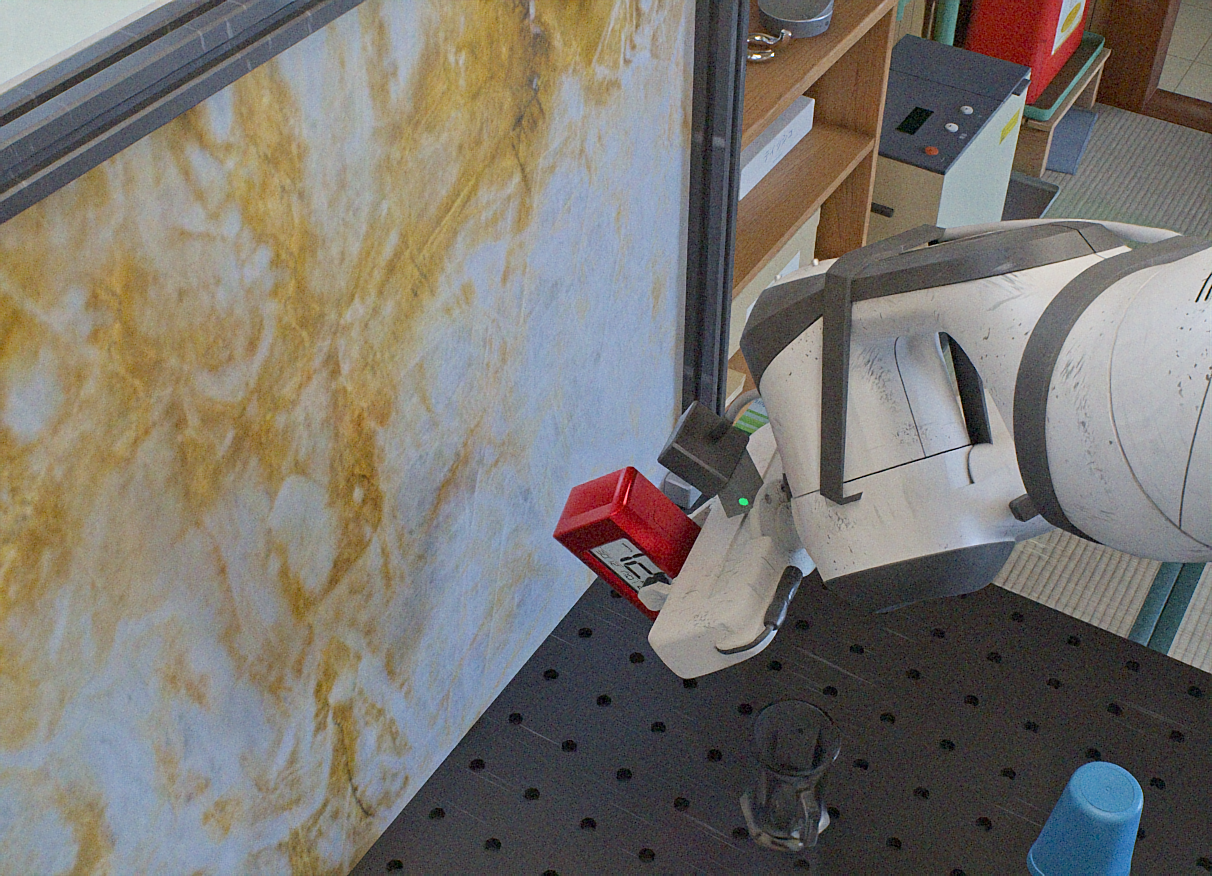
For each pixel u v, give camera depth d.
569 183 0.989
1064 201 3.233
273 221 0.738
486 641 1.135
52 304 0.631
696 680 1.205
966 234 0.693
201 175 0.681
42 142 0.558
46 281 0.623
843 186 2.282
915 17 3.136
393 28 0.766
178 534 0.761
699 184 1.153
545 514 1.146
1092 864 1.028
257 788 0.919
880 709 1.186
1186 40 3.783
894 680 1.208
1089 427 0.518
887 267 0.665
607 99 0.994
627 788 1.128
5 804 0.719
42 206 0.607
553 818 1.108
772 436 0.990
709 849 1.091
